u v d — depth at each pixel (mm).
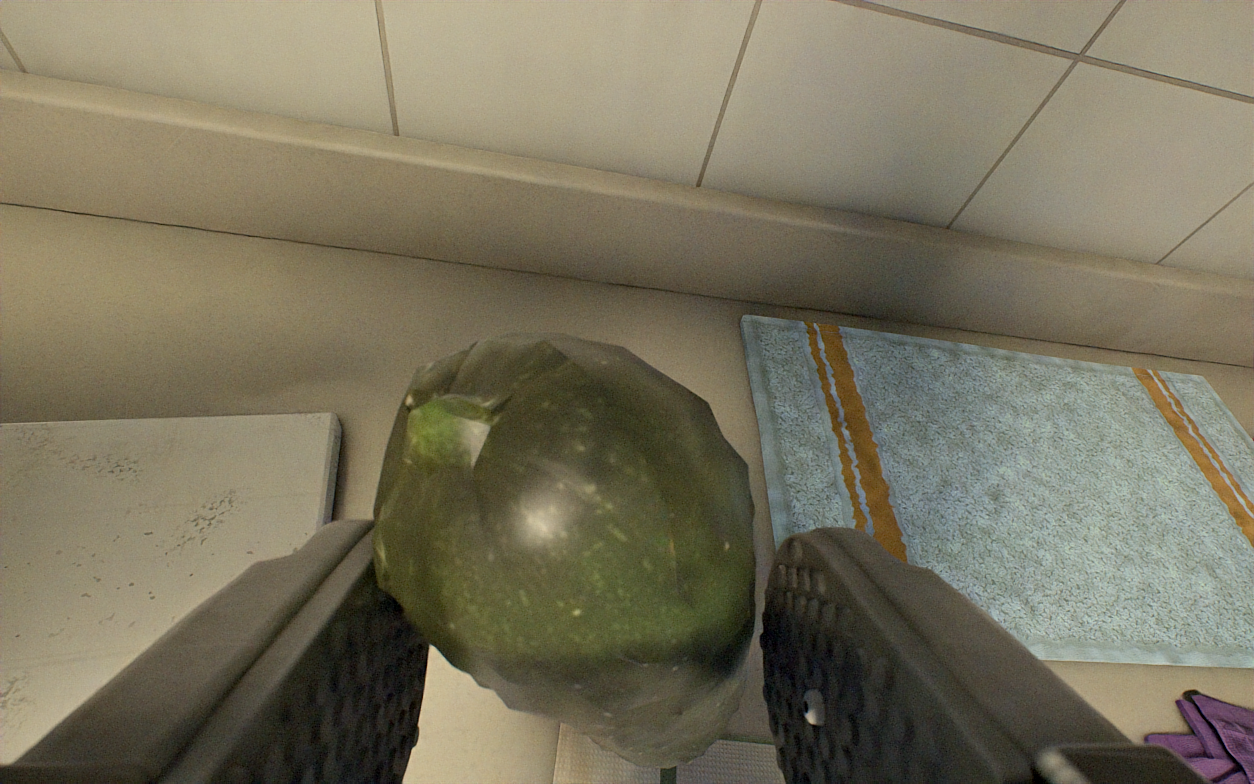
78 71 243
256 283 273
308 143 251
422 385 63
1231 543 301
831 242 306
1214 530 304
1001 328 367
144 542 185
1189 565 286
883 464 283
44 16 227
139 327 247
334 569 63
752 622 84
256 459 208
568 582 53
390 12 230
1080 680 242
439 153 264
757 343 315
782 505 257
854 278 327
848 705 64
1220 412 368
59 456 195
